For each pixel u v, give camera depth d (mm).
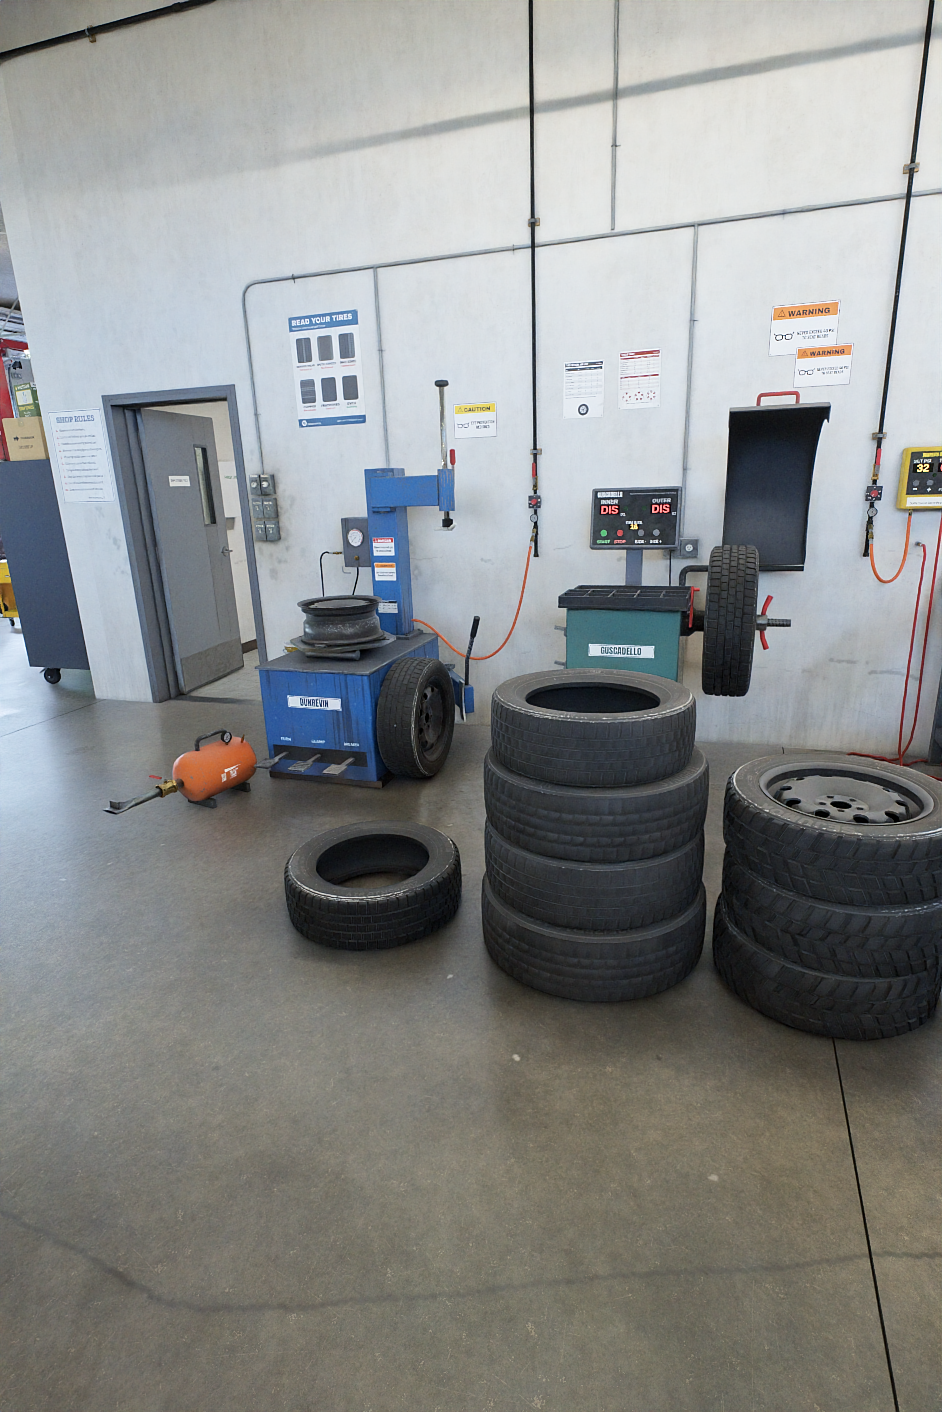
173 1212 1591
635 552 3769
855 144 3308
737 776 2202
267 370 4468
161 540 5306
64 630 5774
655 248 3661
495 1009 2171
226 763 3619
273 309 4347
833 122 3309
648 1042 2024
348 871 2953
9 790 3923
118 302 4641
